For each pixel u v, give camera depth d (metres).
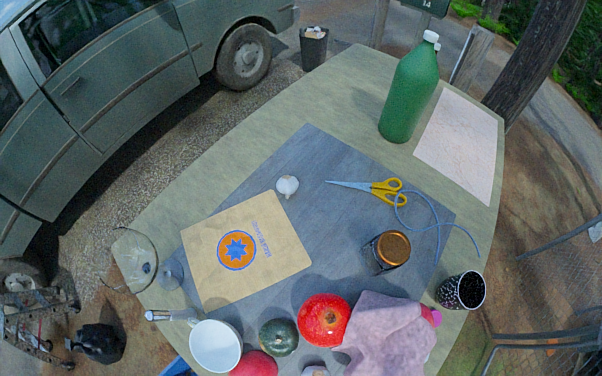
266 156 0.561
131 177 1.816
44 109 0.755
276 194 0.500
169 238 0.450
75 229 1.514
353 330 0.270
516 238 1.321
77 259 1.354
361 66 0.789
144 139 2.079
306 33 2.198
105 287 1.254
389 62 0.814
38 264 1.039
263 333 0.311
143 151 1.985
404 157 0.546
